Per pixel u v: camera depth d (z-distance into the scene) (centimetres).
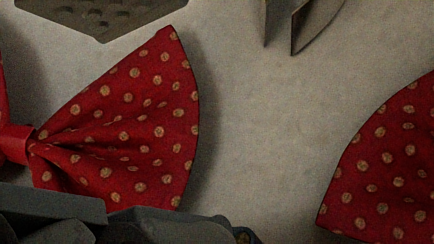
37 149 35.1
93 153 35.4
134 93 36.1
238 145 34.9
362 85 34.5
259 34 36.3
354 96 34.4
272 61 35.8
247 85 35.7
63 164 34.6
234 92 35.7
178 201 33.8
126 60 36.6
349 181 32.4
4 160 36.0
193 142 34.4
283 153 34.3
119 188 33.9
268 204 33.8
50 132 35.9
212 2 37.4
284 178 34.0
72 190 35.1
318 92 34.8
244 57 36.2
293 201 33.6
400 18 35.1
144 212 16.2
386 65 34.6
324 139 34.1
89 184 34.3
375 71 34.6
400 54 34.6
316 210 33.2
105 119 36.2
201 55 36.7
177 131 34.6
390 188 32.3
